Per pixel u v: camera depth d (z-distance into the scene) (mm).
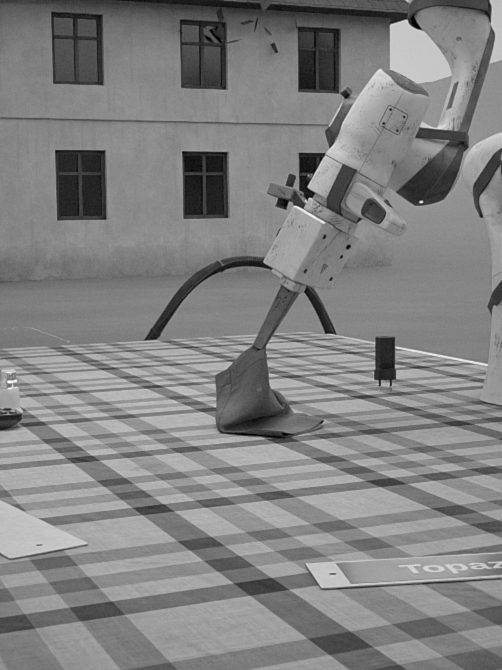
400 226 1419
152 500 1113
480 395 1691
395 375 1770
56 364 2157
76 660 713
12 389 1613
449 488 1146
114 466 1267
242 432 1434
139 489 1158
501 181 1627
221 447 1363
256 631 758
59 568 900
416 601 813
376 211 1402
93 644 739
